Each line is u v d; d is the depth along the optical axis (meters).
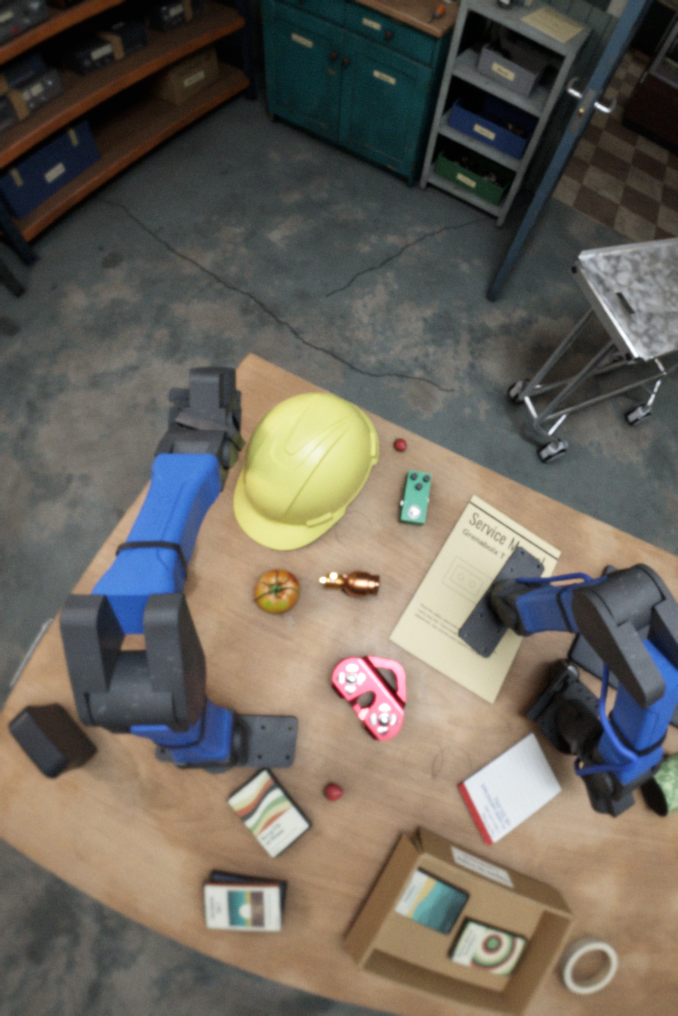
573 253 2.582
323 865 0.537
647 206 3.094
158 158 2.010
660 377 1.942
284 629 0.677
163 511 0.389
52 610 1.124
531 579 0.704
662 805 0.652
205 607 0.655
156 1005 0.691
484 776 0.651
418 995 0.465
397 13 1.694
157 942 0.780
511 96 1.904
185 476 0.432
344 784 0.599
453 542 0.820
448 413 1.846
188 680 0.320
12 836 0.400
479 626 0.754
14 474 1.245
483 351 2.050
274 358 1.725
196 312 1.711
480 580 0.802
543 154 2.524
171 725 0.316
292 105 2.215
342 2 1.742
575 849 0.635
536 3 1.855
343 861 0.547
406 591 0.761
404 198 2.375
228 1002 0.746
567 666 0.746
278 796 0.556
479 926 0.533
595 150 3.254
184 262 1.796
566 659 0.779
